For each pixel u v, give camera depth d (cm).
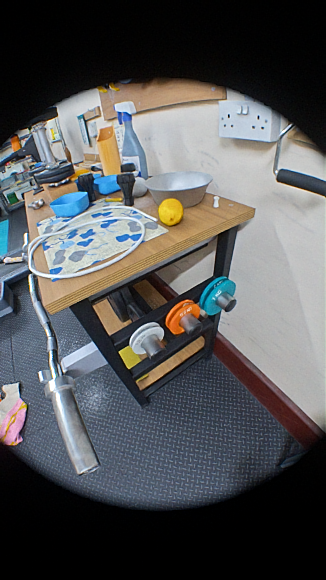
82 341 124.5
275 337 64.5
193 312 55.0
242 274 64.9
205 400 91.9
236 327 82.5
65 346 123.0
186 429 83.7
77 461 29.5
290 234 43.9
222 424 83.2
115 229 43.0
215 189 57.2
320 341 48.9
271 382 76.5
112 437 83.9
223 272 59.5
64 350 120.9
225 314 85.2
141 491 67.1
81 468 28.6
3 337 133.2
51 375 43.3
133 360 98.0
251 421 82.2
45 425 89.0
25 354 121.1
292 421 70.2
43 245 42.2
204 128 48.5
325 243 37.5
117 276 32.8
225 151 47.4
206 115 45.5
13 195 363.3
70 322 137.2
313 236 39.2
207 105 43.3
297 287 48.8
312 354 53.1
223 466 71.0
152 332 49.8
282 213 43.2
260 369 80.7
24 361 117.3
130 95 62.1
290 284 50.4
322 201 34.0
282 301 55.3
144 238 38.7
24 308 153.3
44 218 55.8
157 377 90.8
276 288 55.2
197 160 57.1
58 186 57.4
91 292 31.6
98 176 68.2
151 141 70.5
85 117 105.9
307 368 57.0
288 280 50.4
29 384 105.8
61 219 52.4
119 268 32.5
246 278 64.2
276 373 72.2
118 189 63.4
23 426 88.4
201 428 83.2
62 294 29.4
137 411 91.6
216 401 90.9
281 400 71.6
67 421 34.6
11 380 108.1
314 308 46.8
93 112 93.7
